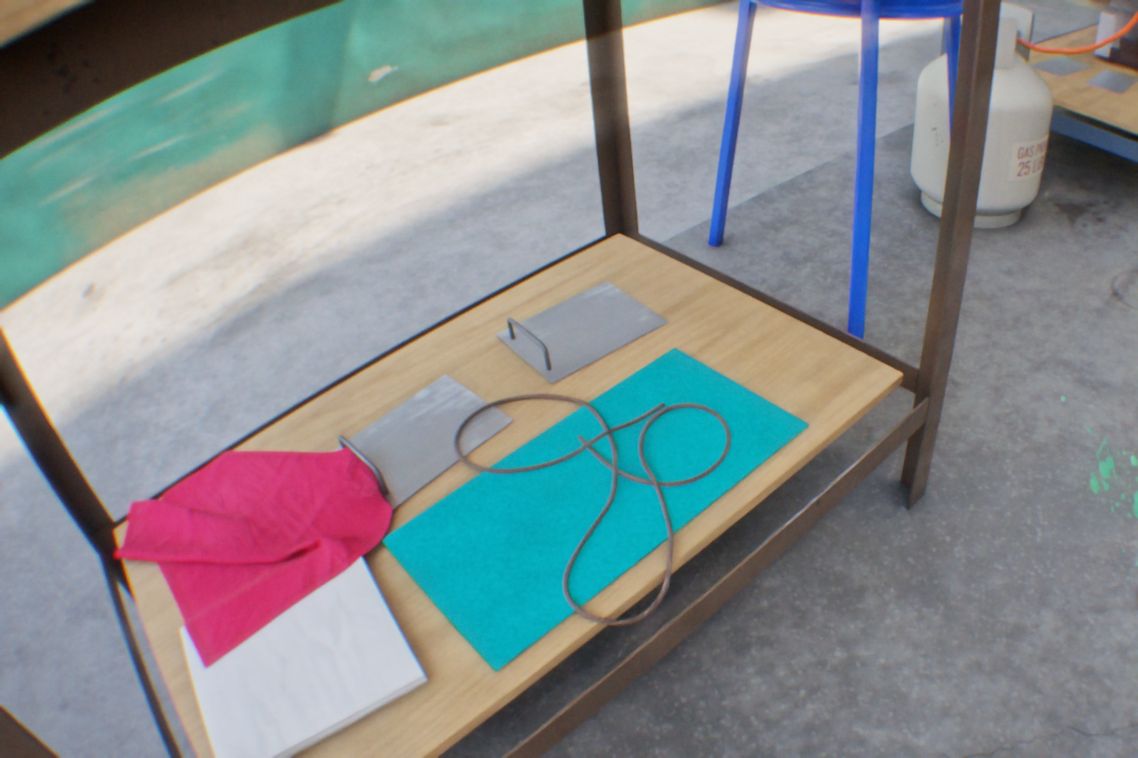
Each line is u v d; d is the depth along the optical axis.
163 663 0.612
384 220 1.762
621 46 1.046
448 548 0.742
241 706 0.573
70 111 0.194
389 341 1.380
